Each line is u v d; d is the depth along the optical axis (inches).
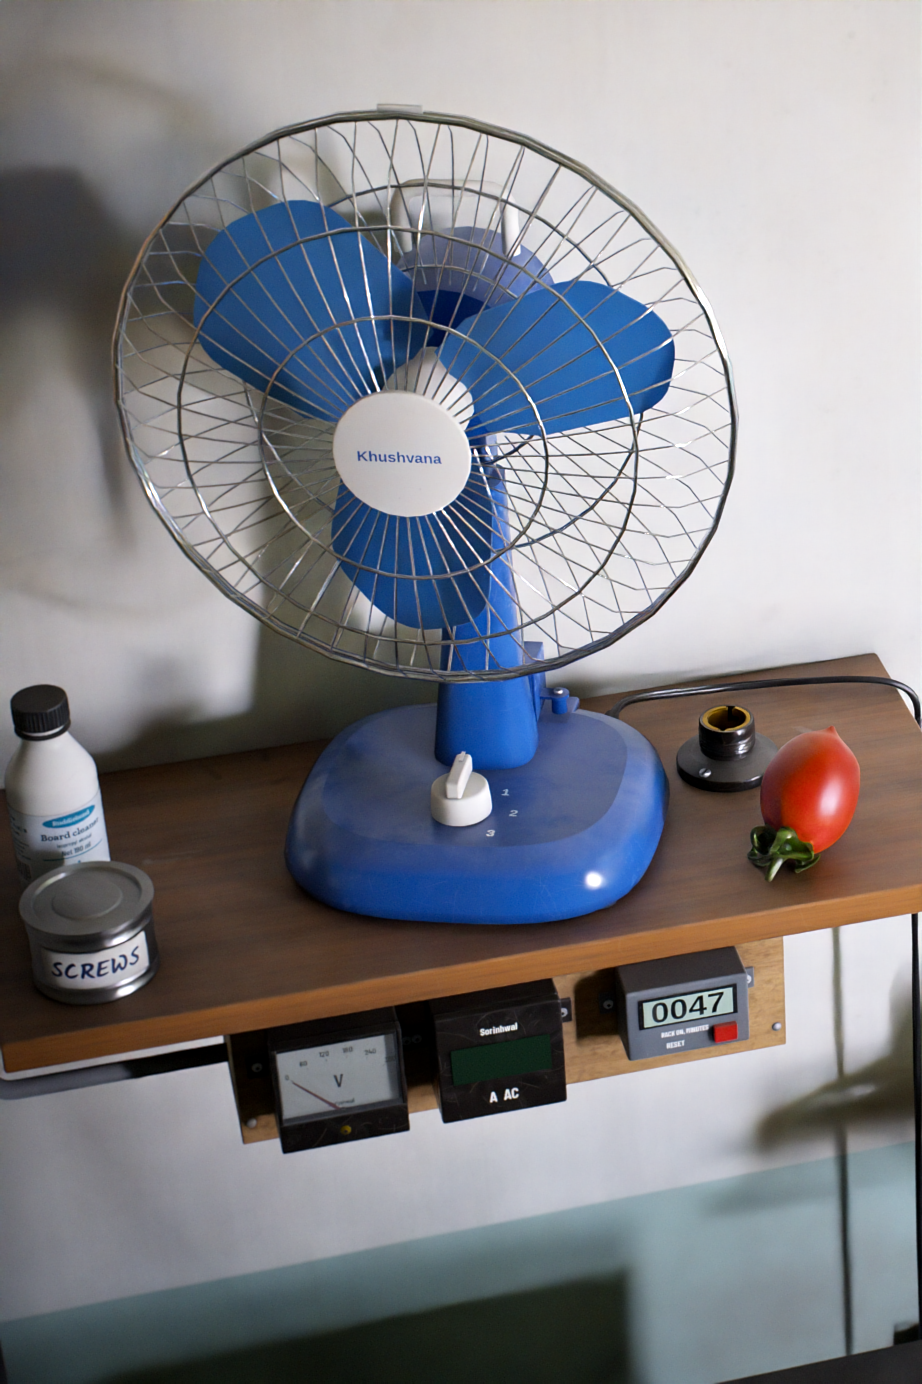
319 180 72.07
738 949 74.47
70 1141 81.77
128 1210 83.24
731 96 73.99
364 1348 87.52
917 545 80.93
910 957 86.79
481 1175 85.99
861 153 75.58
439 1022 71.10
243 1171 83.72
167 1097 82.01
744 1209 89.12
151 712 76.91
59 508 73.86
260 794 76.34
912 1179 90.37
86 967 68.64
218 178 71.38
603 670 79.96
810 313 77.10
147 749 77.33
